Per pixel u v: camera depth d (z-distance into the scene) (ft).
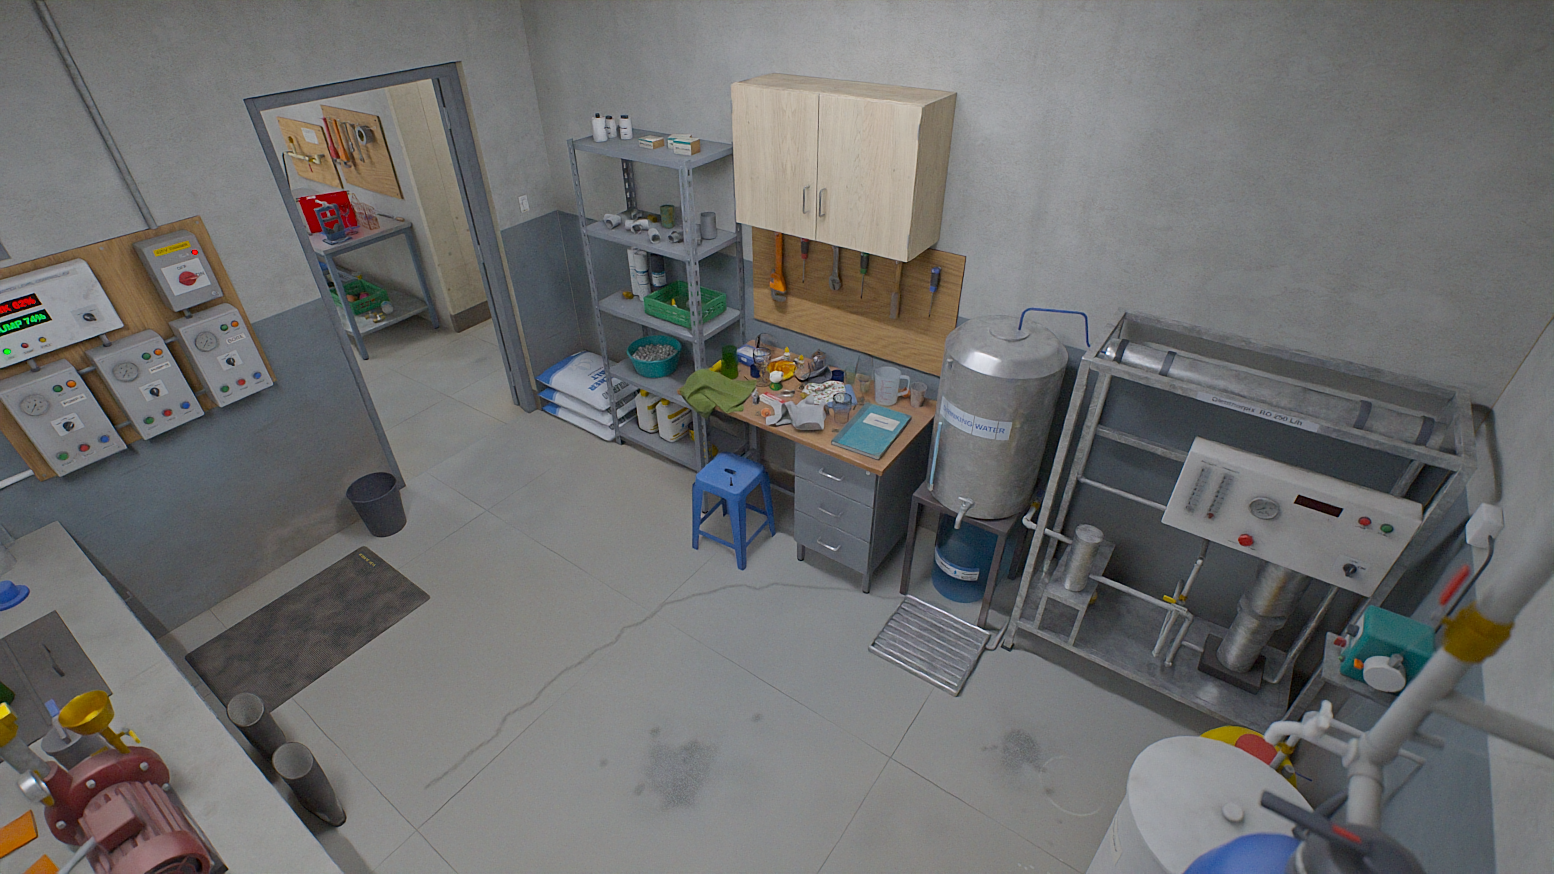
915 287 9.904
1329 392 7.562
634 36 10.707
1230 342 7.695
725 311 12.082
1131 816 5.966
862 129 8.300
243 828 5.816
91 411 8.614
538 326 14.344
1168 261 7.888
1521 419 6.087
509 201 12.856
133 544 9.813
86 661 7.168
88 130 8.081
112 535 9.576
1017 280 9.029
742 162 9.530
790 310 11.446
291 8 9.256
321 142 17.560
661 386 12.738
